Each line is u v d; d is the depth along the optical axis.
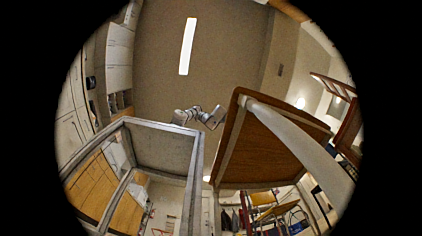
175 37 1.370
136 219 1.531
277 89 1.663
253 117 0.512
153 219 2.443
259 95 0.449
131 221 1.328
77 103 0.430
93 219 0.522
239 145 0.608
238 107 0.485
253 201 1.065
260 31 1.252
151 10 0.915
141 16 0.952
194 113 1.000
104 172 0.893
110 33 0.558
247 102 0.357
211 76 1.834
